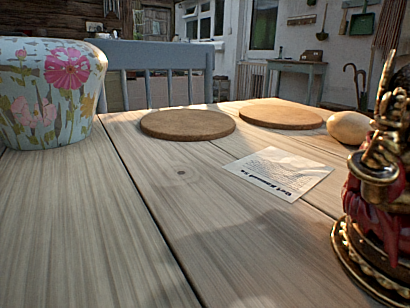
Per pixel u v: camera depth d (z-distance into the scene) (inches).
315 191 9.84
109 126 17.40
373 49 82.59
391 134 4.34
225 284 5.68
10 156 11.96
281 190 9.81
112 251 6.51
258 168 11.68
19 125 11.82
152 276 5.82
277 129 18.11
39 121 12.01
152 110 22.61
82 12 84.28
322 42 105.08
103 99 24.22
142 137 15.42
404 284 5.22
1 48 10.20
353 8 92.10
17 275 5.64
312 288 5.63
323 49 105.08
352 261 6.14
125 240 6.92
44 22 79.23
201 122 17.55
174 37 225.63
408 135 5.24
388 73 5.29
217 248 6.77
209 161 12.33
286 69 111.83
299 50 115.93
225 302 5.25
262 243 7.00
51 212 7.96
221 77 163.85
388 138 4.33
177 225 7.63
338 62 99.95
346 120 14.73
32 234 6.96
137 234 7.17
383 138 4.42
